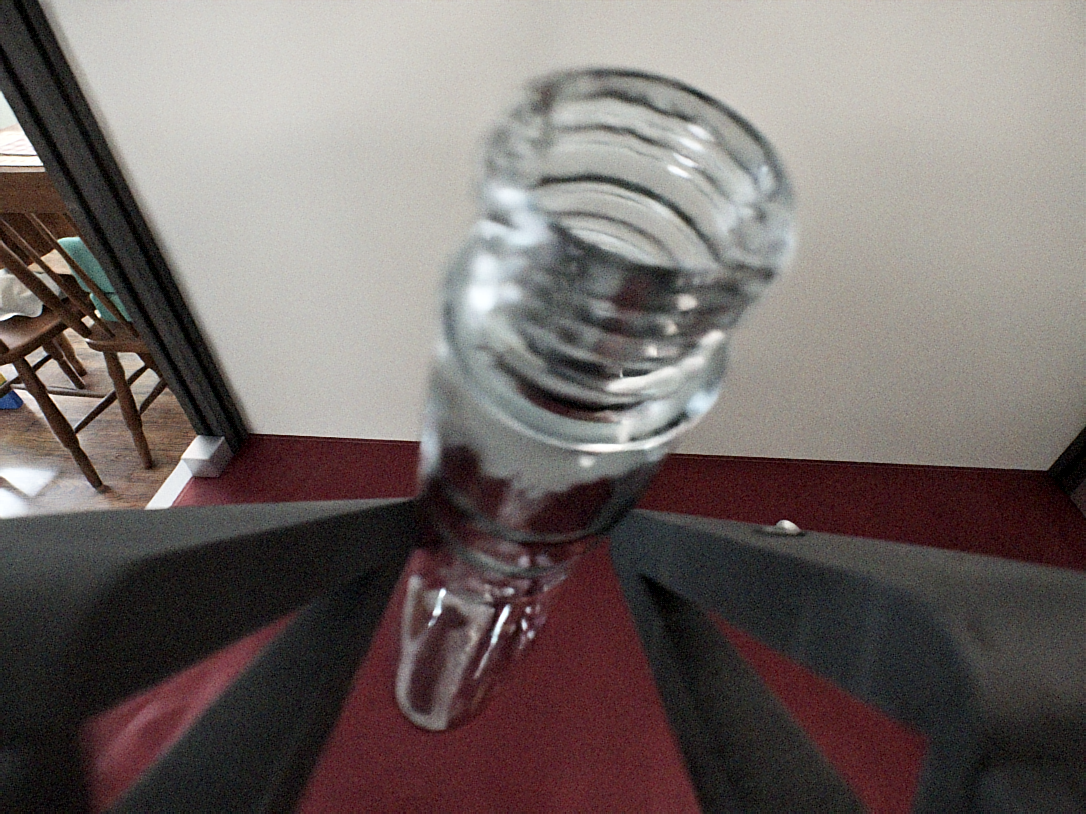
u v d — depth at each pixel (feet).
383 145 1.662
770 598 0.182
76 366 6.544
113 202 1.746
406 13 1.442
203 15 1.479
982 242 1.716
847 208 1.680
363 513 0.259
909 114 1.505
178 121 1.661
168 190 1.805
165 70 1.573
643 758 1.550
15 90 1.515
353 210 1.802
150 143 1.710
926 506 2.186
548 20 1.429
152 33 1.515
